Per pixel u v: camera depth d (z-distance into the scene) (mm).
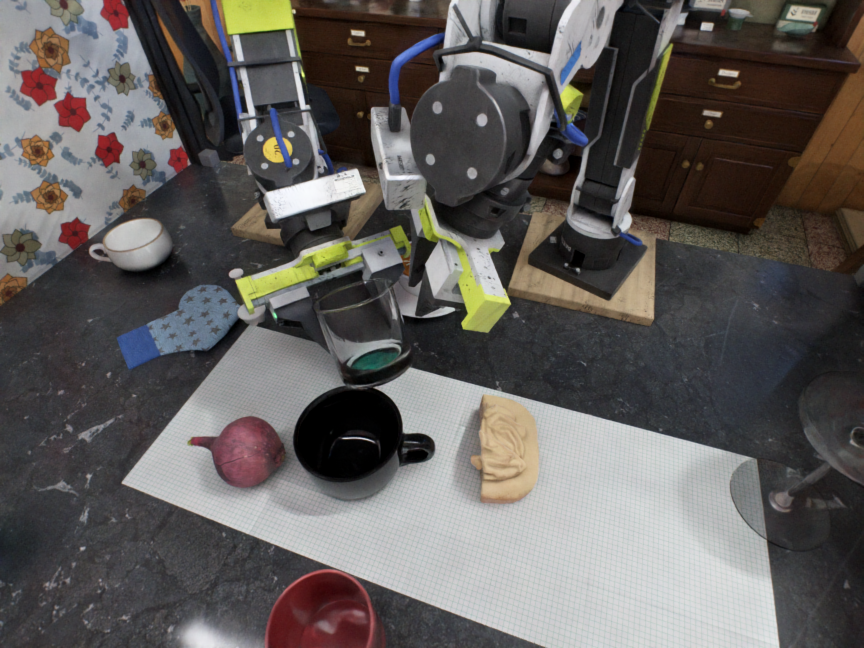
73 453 542
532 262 734
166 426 567
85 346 656
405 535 477
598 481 515
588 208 647
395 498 504
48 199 747
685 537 472
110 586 445
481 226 345
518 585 444
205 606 433
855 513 485
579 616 426
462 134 250
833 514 485
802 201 2256
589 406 581
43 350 651
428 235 357
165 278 754
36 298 725
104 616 427
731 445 542
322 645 409
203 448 546
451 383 607
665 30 442
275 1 486
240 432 479
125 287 740
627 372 617
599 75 503
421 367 626
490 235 359
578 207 688
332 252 470
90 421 572
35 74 686
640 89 489
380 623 389
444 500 502
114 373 622
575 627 420
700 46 1639
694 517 486
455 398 591
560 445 545
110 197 851
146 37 821
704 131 1848
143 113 875
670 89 1786
